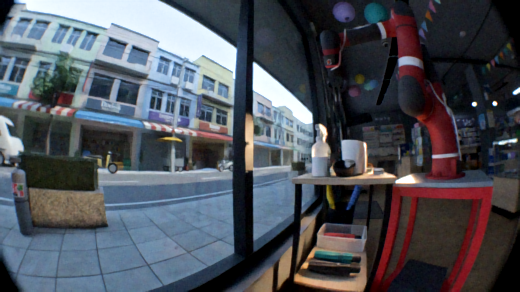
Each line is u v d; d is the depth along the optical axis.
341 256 0.563
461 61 1.112
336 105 3.137
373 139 5.935
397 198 0.426
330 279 0.462
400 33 0.333
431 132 0.392
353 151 0.529
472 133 2.416
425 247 0.626
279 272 0.515
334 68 0.619
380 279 0.374
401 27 0.319
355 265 0.512
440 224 0.788
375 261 0.336
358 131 6.476
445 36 0.986
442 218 0.864
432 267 0.266
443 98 0.318
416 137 2.565
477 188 0.121
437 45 1.320
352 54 2.615
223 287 0.341
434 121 0.367
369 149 6.081
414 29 0.282
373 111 6.040
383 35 0.491
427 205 1.399
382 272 0.381
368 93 4.332
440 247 0.497
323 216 0.966
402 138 5.053
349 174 0.469
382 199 2.364
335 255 0.582
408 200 1.904
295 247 0.514
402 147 3.647
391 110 5.540
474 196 0.126
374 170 0.487
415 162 2.600
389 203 0.355
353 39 0.596
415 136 2.621
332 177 0.507
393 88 3.642
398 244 0.871
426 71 0.369
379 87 3.789
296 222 0.528
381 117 5.837
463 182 0.180
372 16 1.142
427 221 0.995
